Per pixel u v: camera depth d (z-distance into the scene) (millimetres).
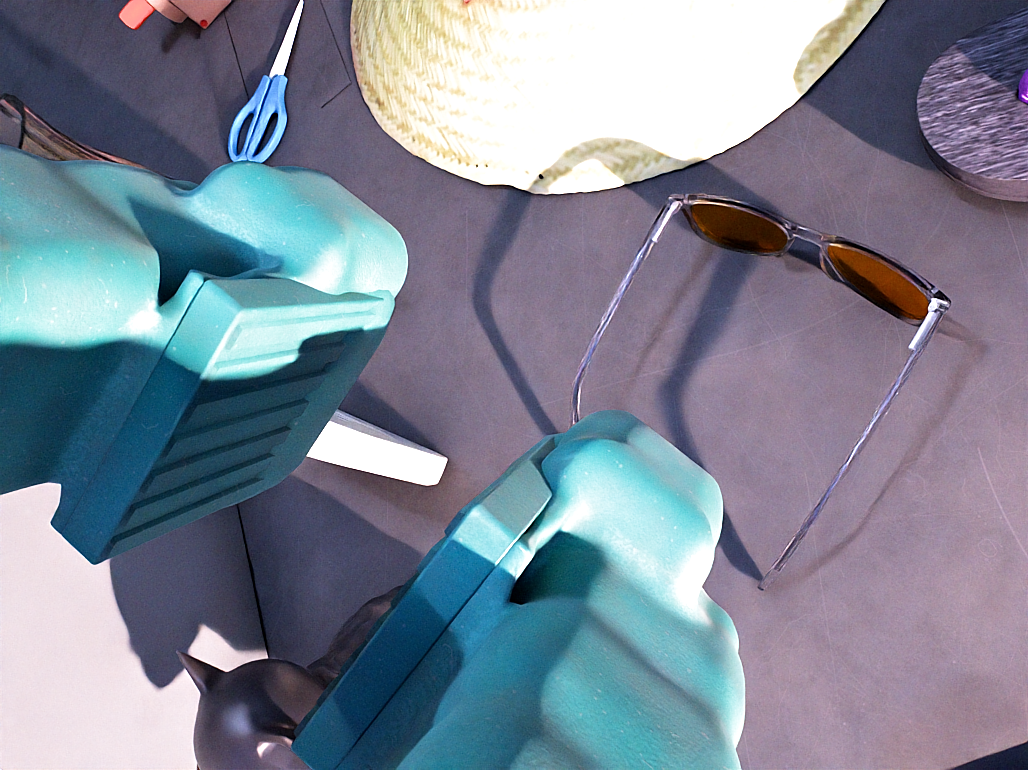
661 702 71
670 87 421
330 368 110
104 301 78
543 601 78
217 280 83
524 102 459
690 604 91
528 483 89
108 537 90
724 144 414
